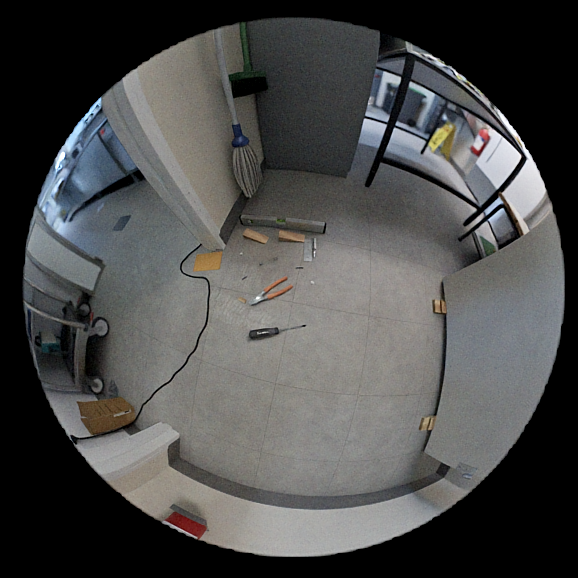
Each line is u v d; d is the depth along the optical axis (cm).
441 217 73.2
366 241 64.8
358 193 76.1
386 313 54.1
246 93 26.7
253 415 42.9
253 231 64.6
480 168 66.6
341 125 50.9
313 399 44.9
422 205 75.7
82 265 45.9
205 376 47.1
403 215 71.4
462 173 102.3
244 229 67.5
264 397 45.2
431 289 56.9
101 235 77.0
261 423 41.9
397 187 80.4
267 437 40.0
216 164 42.6
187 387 45.2
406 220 70.2
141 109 9.0
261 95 40.1
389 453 34.7
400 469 30.2
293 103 43.8
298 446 38.7
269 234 66.2
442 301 52.1
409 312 53.9
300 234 65.1
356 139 56.0
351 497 25.9
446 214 74.8
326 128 54.3
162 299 56.8
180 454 33.7
